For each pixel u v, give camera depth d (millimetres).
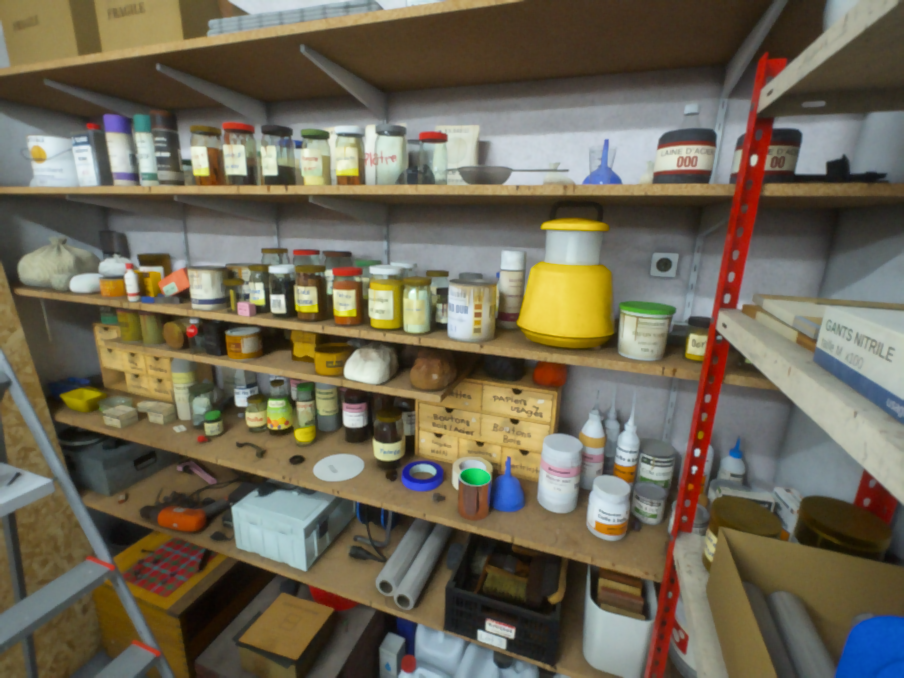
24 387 1502
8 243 1588
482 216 1325
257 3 1413
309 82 1247
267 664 1302
